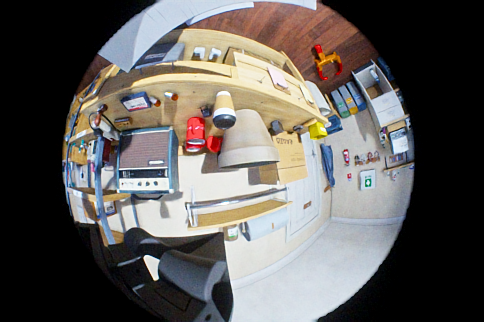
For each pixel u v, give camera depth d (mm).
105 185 376
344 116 1086
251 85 271
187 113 348
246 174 894
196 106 320
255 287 533
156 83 171
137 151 321
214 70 271
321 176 1399
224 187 805
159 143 369
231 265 674
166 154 376
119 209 413
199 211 699
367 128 760
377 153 618
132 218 459
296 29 324
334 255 557
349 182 1163
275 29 388
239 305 296
